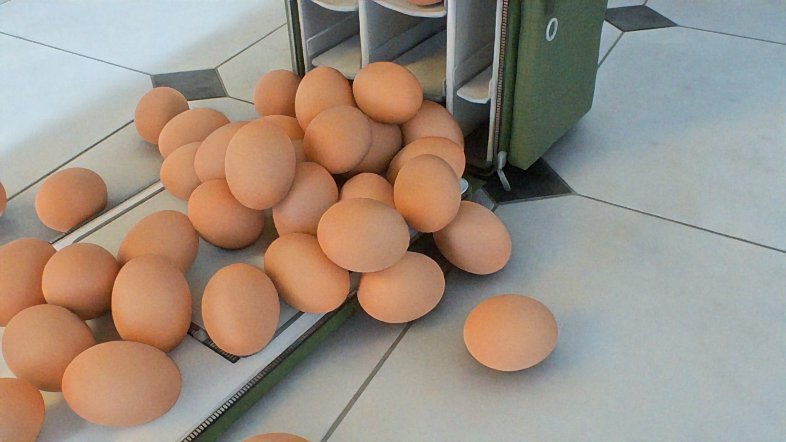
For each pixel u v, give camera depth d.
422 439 0.395
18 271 0.428
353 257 0.411
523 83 0.519
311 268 0.422
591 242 0.517
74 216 0.516
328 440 0.396
